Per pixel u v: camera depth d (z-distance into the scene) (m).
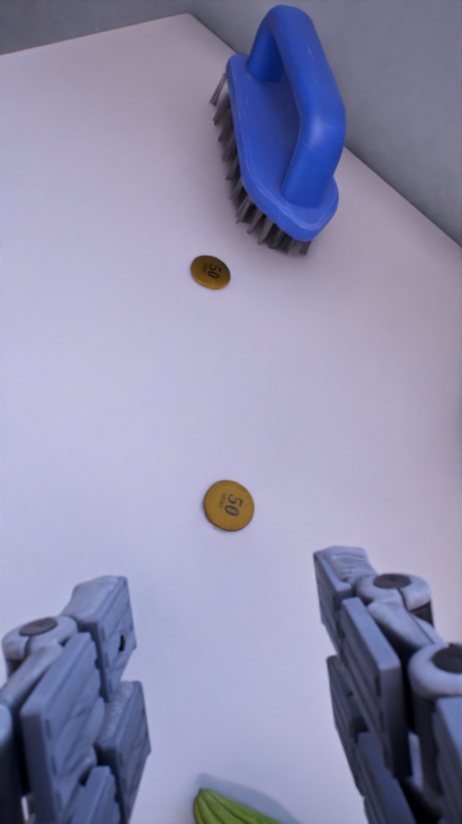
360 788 0.126
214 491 0.267
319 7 0.414
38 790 0.091
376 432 0.322
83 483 0.250
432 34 0.381
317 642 0.252
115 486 0.254
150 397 0.283
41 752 0.090
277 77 0.391
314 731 0.233
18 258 0.296
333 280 0.373
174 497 0.261
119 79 0.398
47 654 0.108
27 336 0.276
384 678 0.090
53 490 0.244
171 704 0.220
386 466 0.313
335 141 0.316
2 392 0.257
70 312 0.291
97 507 0.247
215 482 0.272
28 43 0.610
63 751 0.095
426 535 0.300
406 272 0.404
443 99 0.398
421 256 0.419
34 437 0.252
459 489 0.323
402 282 0.397
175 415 0.283
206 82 0.433
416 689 0.085
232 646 0.238
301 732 0.231
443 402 0.353
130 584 0.236
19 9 0.592
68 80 0.378
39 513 0.237
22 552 0.228
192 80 0.427
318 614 0.258
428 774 0.085
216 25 0.470
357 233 0.406
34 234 0.307
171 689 0.222
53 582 0.226
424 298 0.396
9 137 0.335
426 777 0.086
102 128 0.367
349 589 0.124
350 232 0.404
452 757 0.070
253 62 0.384
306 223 0.331
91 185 0.339
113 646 0.130
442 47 0.381
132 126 0.378
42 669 0.104
